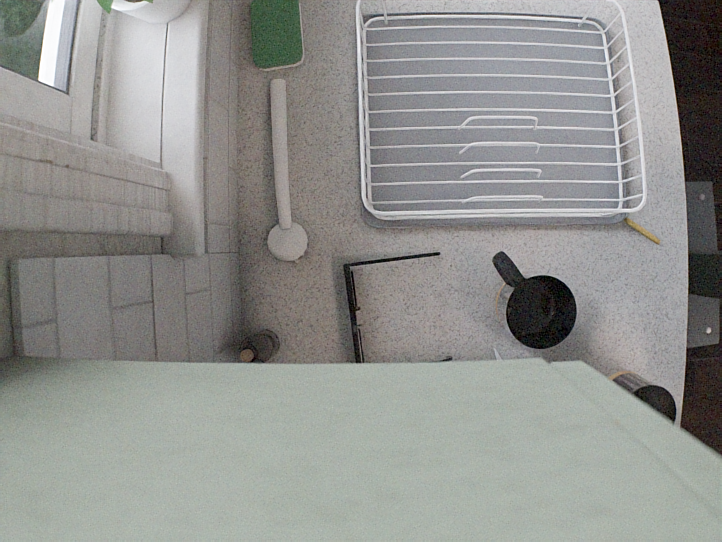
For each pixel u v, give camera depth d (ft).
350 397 0.705
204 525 0.349
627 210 2.012
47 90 1.430
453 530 0.339
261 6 2.360
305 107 2.462
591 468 0.419
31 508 0.342
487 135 2.390
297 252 2.355
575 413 0.577
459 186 2.414
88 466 0.442
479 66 2.376
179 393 0.729
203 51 1.752
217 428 0.576
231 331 2.382
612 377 2.312
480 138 2.394
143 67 1.751
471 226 2.425
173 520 0.353
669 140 2.314
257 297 2.525
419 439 0.532
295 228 2.366
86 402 0.663
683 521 0.300
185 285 1.893
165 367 0.908
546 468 0.431
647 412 0.569
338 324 2.499
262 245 2.511
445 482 0.422
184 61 1.736
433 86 2.400
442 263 2.444
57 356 1.113
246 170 2.501
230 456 0.491
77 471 0.428
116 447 0.499
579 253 2.386
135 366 0.913
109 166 1.348
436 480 0.427
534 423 0.556
